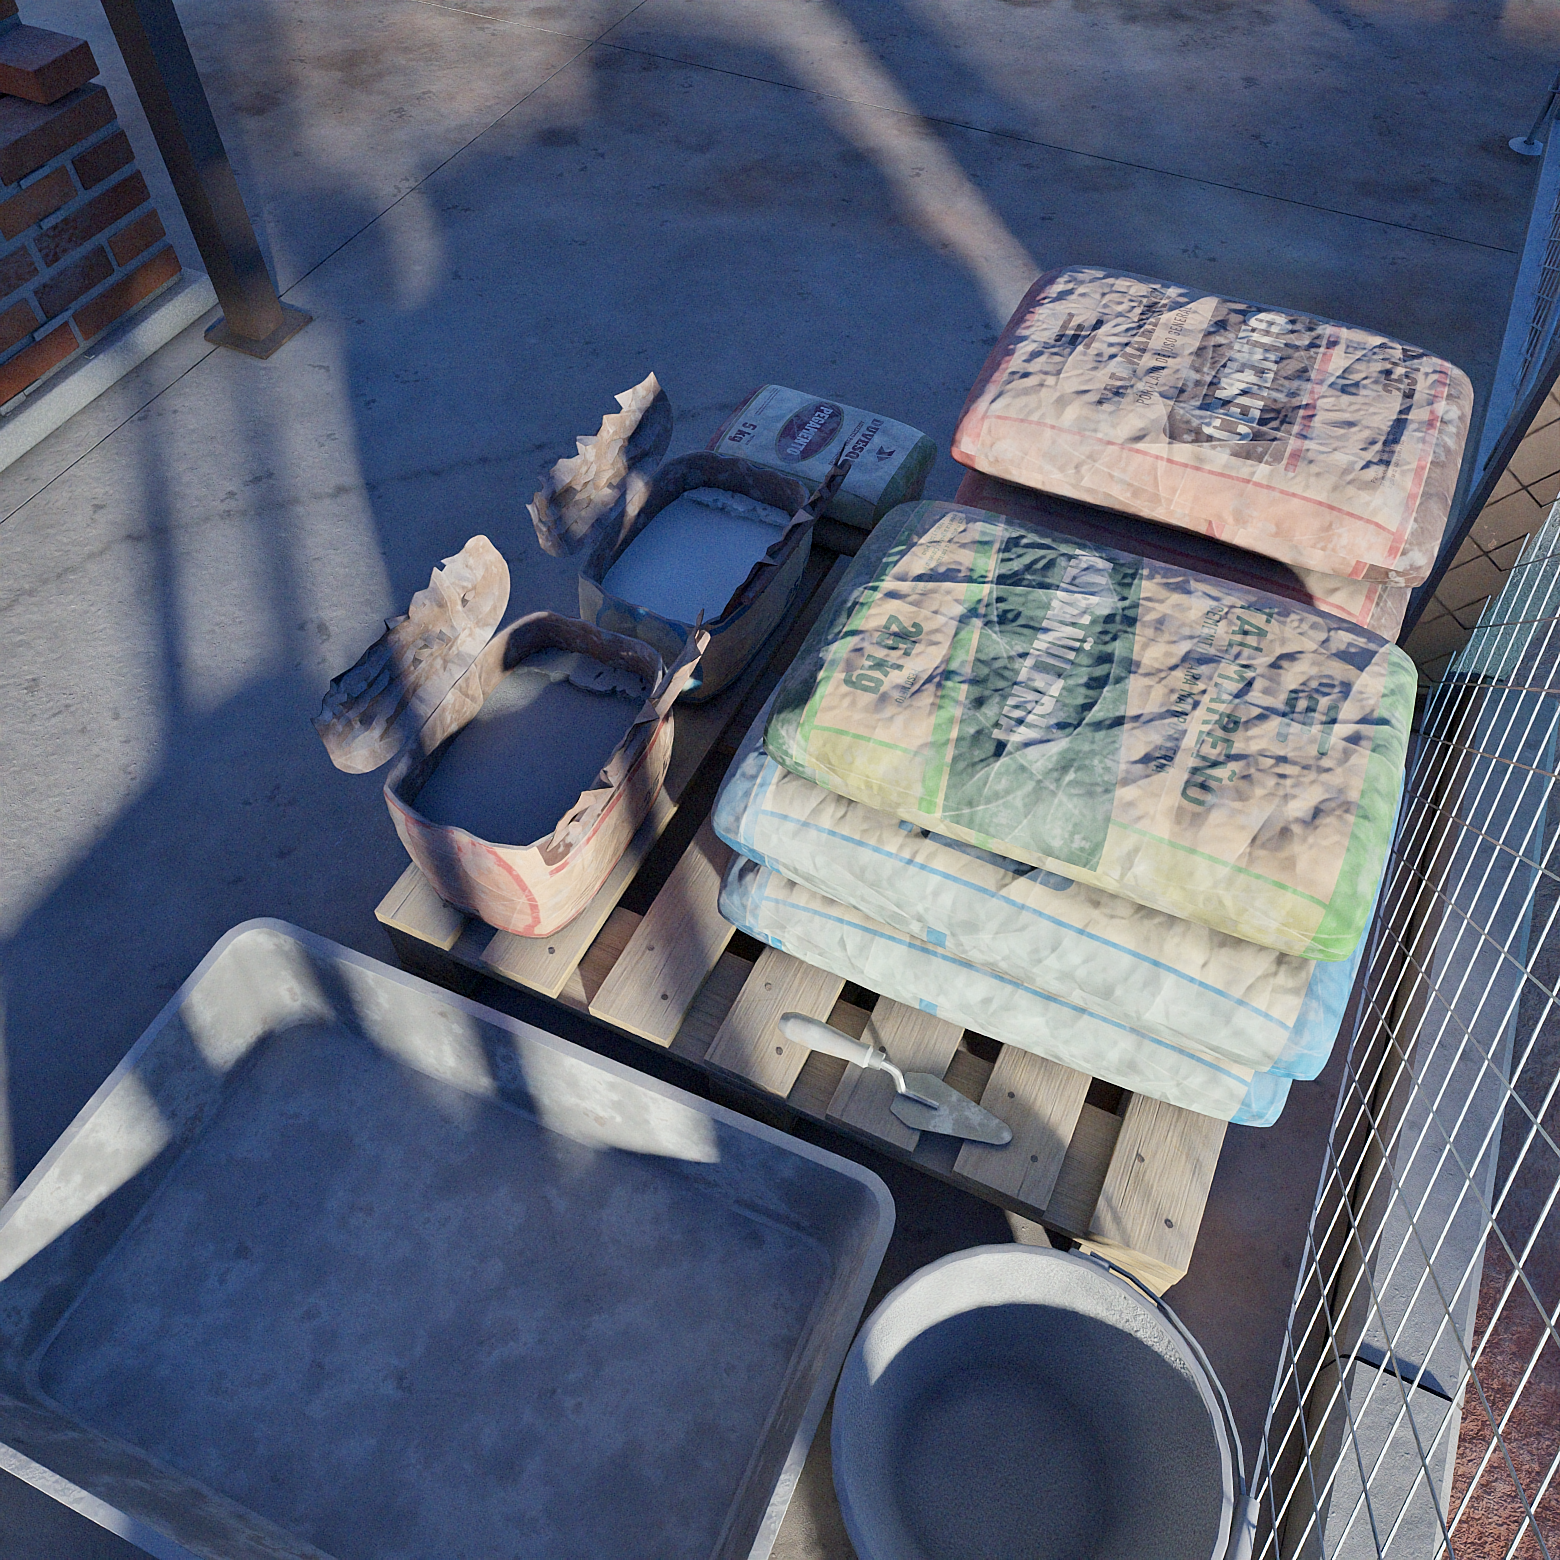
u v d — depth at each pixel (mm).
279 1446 1267
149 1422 1279
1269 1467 1173
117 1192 1373
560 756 1446
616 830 1420
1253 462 1260
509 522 2078
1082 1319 1218
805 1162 1312
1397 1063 1469
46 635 1923
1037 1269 1200
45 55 2013
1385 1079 1493
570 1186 1424
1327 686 1125
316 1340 1326
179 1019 1407
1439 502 1249
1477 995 1499
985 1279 1212
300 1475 1252
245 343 2350
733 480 1727
